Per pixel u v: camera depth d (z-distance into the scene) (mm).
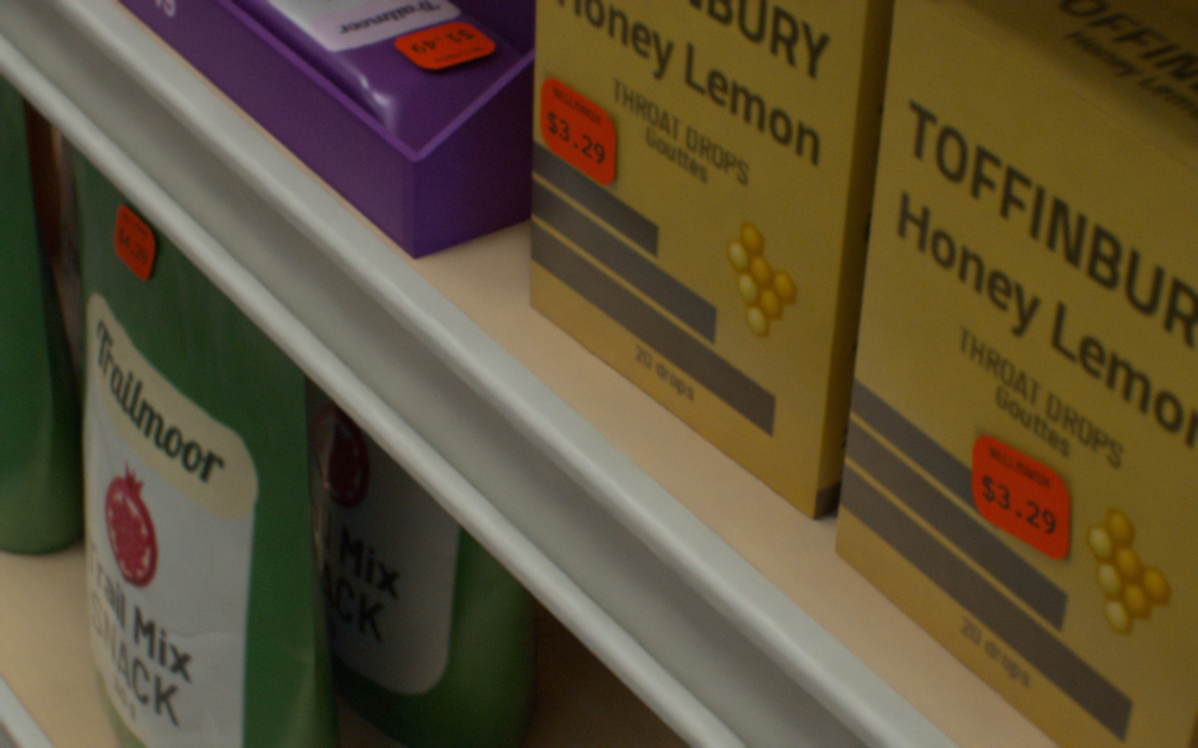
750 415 403
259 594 614
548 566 433
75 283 789
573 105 411
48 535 749
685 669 413
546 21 410
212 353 599
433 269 453
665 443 415
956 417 357
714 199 391
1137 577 335
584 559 429
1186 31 330
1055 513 344
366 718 706
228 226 507
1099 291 323
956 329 351
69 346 737
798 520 400
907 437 368
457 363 433
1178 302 312
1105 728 351
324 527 685
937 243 348
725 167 386
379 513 662
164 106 502
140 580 642
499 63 477
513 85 448
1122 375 325
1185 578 327
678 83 388
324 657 627
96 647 687
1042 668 359
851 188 365
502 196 460
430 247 456
